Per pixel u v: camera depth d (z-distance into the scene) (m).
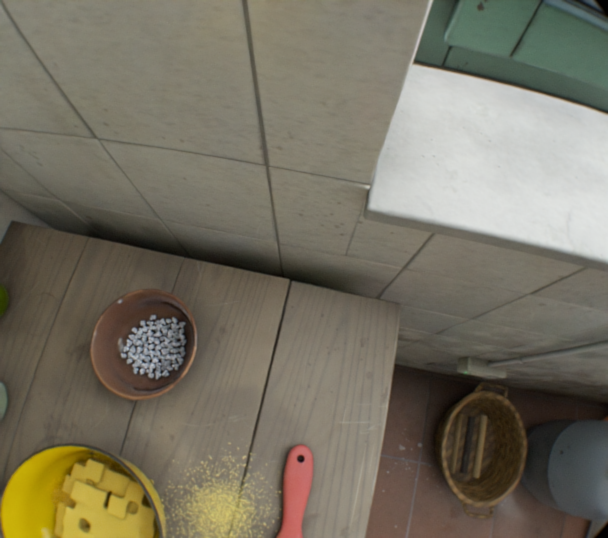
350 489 0.360
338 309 0.427
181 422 0.386
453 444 1.140
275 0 0.145
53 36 0.183
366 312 0.425
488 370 0.800
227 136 0.247
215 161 0.281
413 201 0.261
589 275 0.310
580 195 0.262
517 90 0.301
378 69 0.168
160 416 0.388
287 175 0.277
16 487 0.300
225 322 0.424
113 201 0.407
